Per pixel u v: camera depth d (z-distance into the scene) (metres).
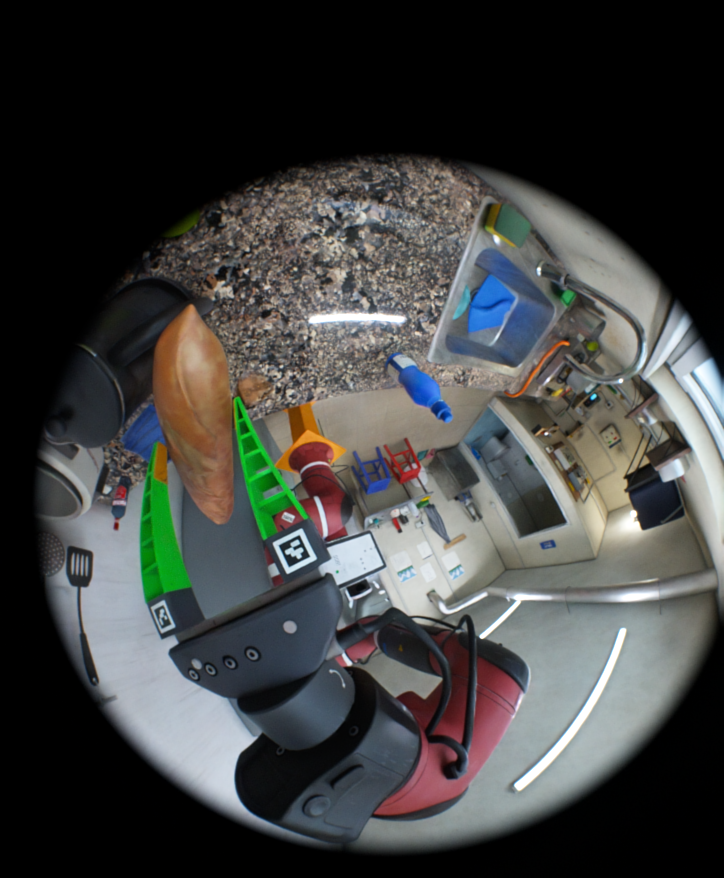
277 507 0.079
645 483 0.577
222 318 0.103
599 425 1.392
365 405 1.349
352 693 0.055
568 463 1.480
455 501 3.064
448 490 2.873
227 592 0.429
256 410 0.297
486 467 3.569
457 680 0.101
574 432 1.769
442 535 2.620
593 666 0.335
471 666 0.077
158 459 0.053
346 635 0.068
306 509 0.440
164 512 0.054
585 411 1.523
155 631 0.162
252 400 0.270
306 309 0.164
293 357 0.238
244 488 0.587
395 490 2.940
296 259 0.078
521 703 0.458
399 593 2.306
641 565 0.514
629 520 1.013
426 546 2.654
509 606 1.627
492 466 3.403
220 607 0.399
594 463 1.682
